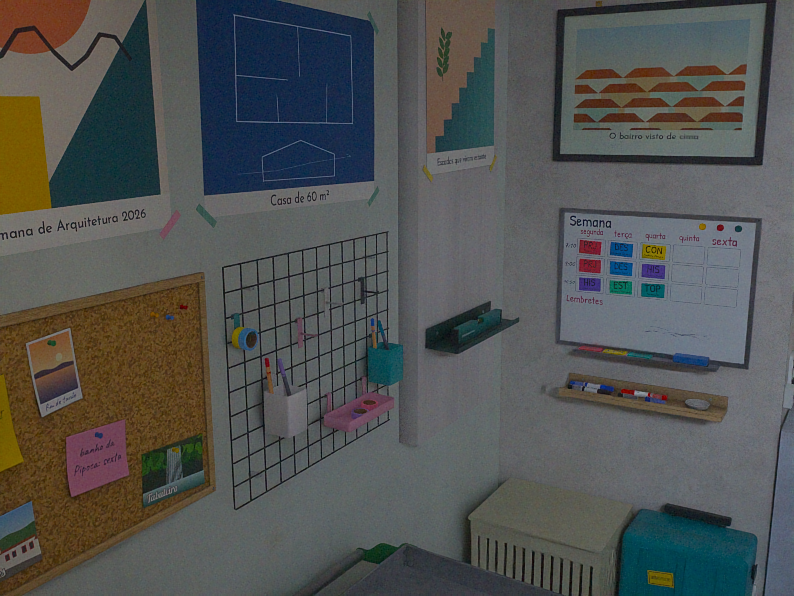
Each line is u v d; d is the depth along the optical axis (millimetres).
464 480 2688
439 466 2514
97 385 1348
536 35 2581
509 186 2719
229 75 1551
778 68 2251
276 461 1802
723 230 2393
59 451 1297
